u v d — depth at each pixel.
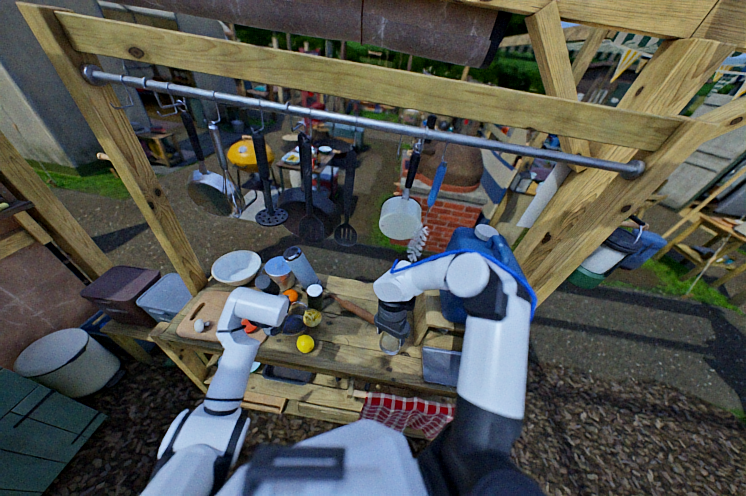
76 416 1.107
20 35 2.314
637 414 1.685
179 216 2.670
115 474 1.146
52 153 2.796
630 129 0.487
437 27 0.639
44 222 1.195
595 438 1.535
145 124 3.620
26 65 2.385
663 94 0.595
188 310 0.968
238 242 2.482
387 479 0.285
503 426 0.309
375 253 2.637
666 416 1.701
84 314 1.501
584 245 0.649
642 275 2.992
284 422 1.385
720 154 4.211
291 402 1.404
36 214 1.163
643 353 2.090
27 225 1.136
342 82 0.495
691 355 2.142
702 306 2.685
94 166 3.090
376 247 2.718
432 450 0.373
